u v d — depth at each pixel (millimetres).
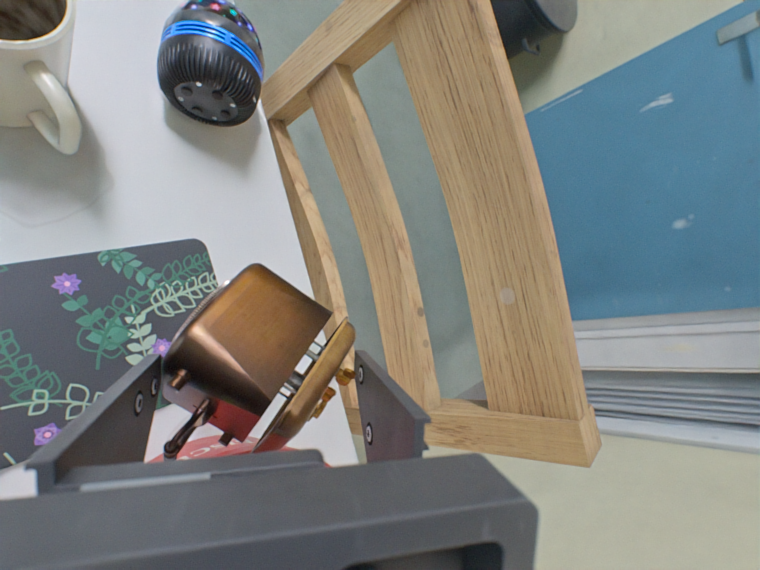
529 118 1518
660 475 540
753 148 1081
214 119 347
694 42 1133
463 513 69
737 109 1091
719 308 1195
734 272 1155
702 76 1133
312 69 373
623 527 467
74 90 302
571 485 567
